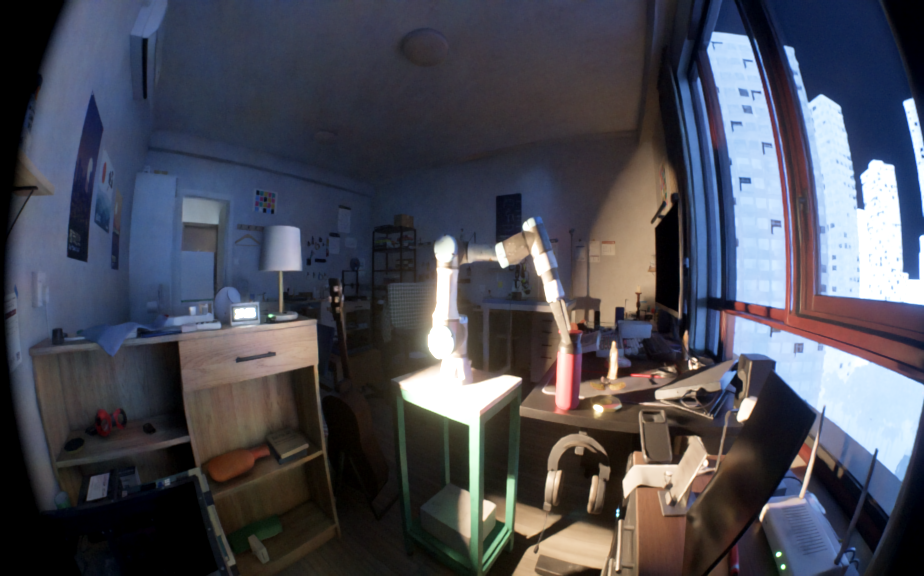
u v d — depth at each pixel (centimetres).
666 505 37.9
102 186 48.8
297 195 394.1
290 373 112.2
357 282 494.6
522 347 392.2
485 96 270.4
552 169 363.2
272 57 164.0
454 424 234.3
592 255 339.6
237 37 126.1
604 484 65.4
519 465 175.7
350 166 434.6
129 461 35.8
